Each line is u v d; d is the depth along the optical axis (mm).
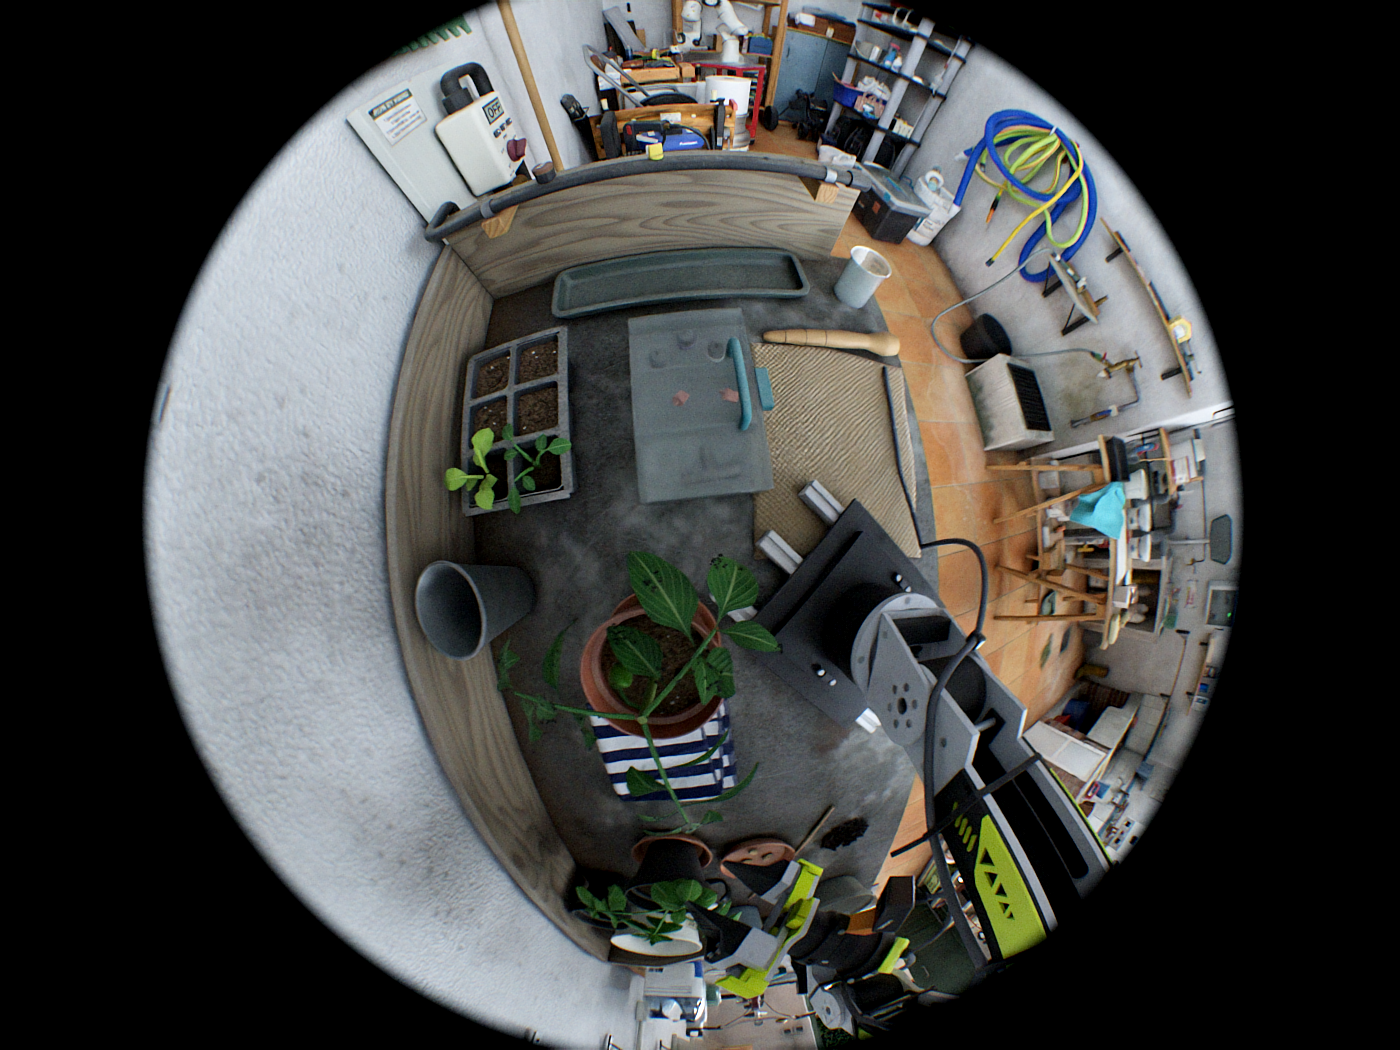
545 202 206
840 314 337
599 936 191
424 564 227
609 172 160
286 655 73
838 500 320
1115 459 403
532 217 222
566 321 335
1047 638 1134
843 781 299
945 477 1195
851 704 265
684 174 203
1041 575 865
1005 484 1195
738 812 296
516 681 308
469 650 213
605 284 335
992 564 1169
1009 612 1151
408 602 198
